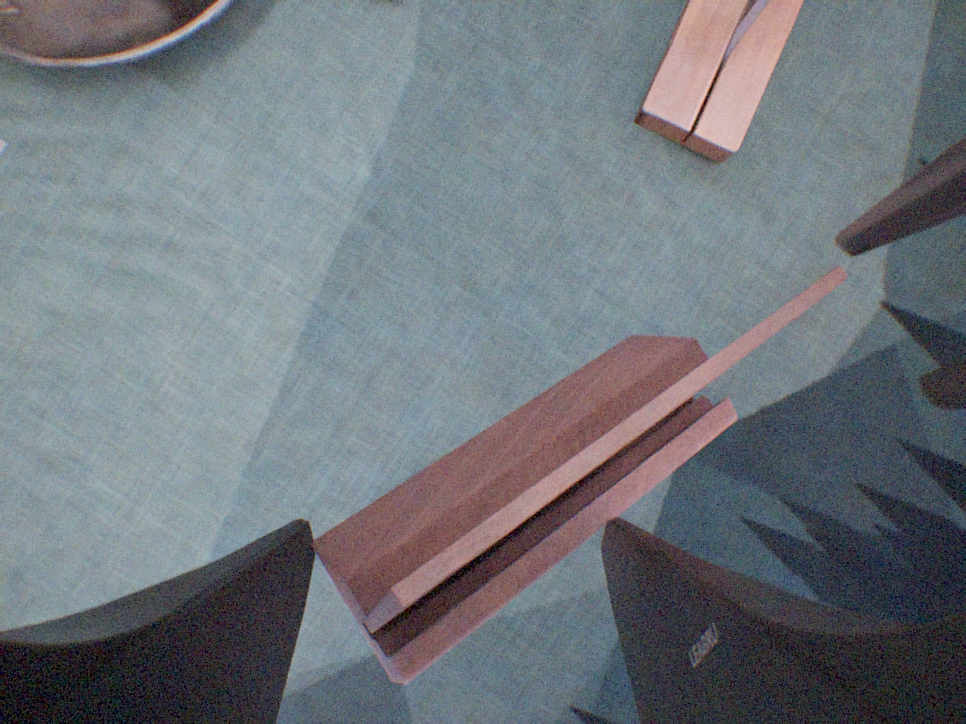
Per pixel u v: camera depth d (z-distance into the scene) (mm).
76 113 297
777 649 72
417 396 297
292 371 296
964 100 307
